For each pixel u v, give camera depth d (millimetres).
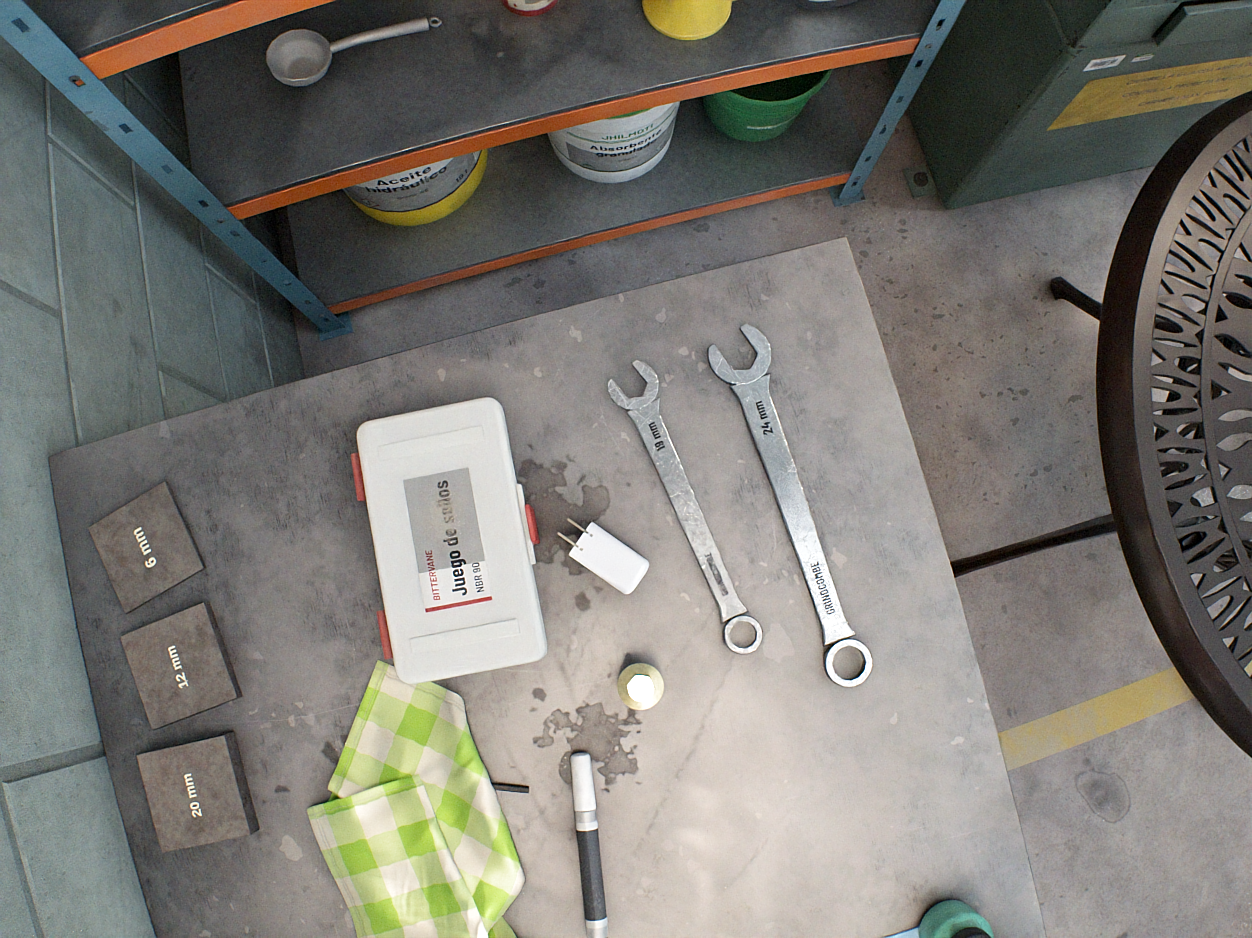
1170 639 858
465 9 1131
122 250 961
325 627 701
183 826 656
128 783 679
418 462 681
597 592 708
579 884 674
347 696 693
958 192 1586
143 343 968
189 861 671
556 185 1539
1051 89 1222
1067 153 1502
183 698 679
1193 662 849
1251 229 908
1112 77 1221
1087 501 1591
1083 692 1540
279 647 698
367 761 684
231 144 1101
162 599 702
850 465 725
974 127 1449
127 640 685
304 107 1109
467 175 1459
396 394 729
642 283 1640
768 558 713
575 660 700
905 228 1662
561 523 715
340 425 725
